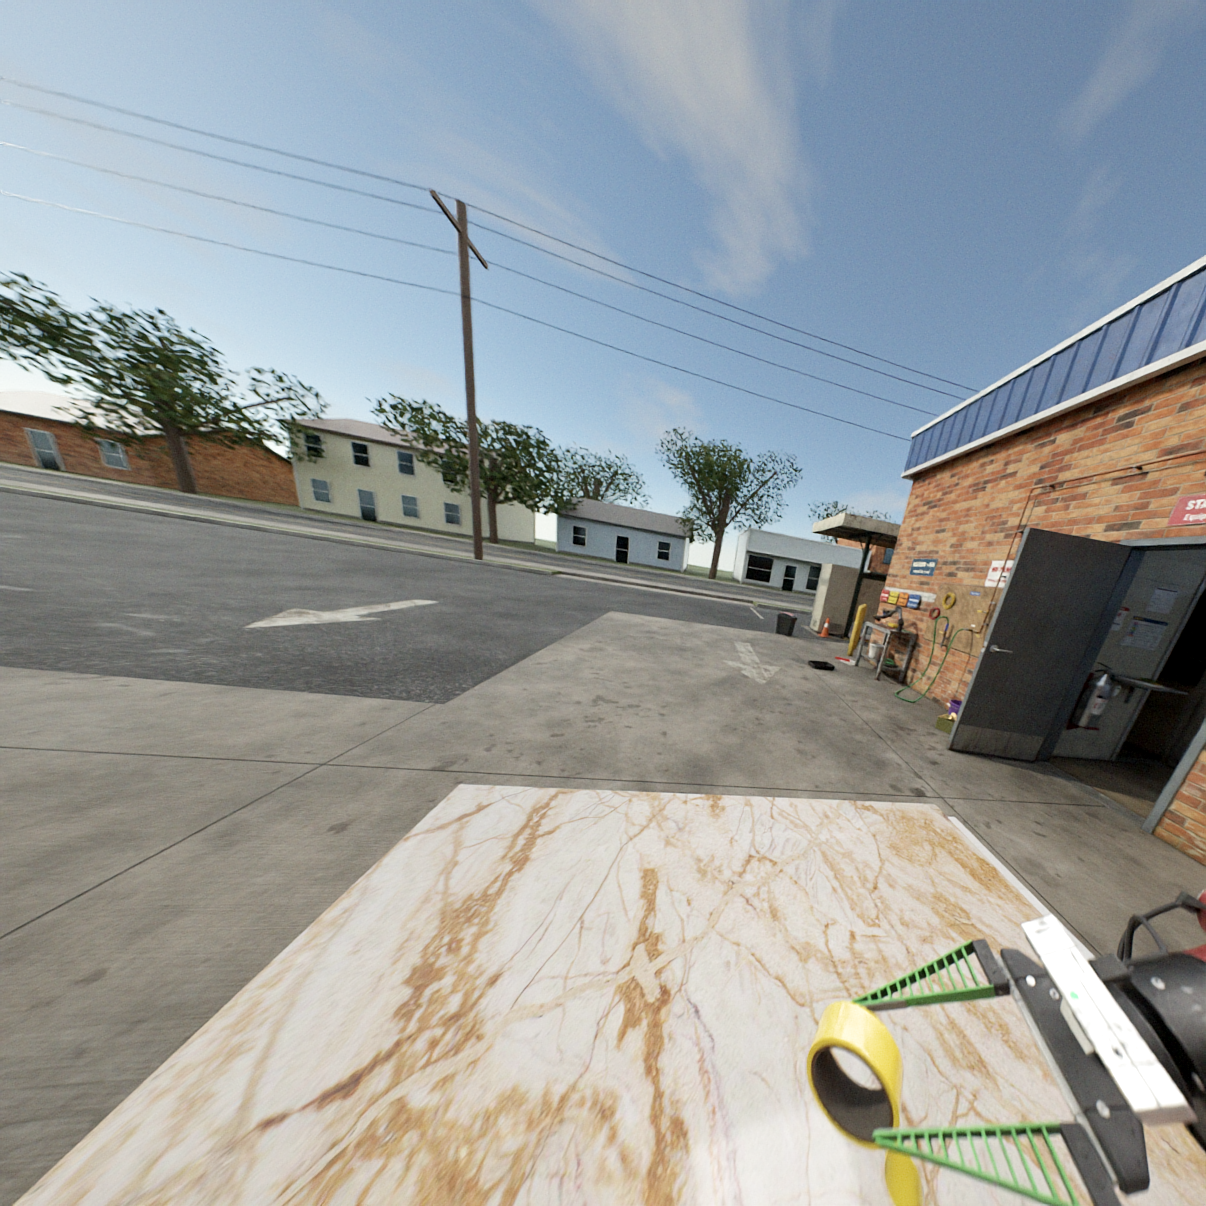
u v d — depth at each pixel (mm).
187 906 1069
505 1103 366
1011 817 2288
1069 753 3483
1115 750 3545
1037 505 3492
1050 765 3206
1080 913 1618
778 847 772
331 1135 330
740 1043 443
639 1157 347
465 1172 323
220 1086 347
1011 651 2836
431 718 2275
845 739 3023
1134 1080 184
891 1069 260
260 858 1242
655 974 501
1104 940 1498
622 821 770
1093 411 3077
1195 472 2380
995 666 2937
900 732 3387
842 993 517
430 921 518
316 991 424
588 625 5528
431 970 462
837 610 8641
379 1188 309
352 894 536
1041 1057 482
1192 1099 216
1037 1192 200
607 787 1913
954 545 4577
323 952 462
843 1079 293
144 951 954
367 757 1827
